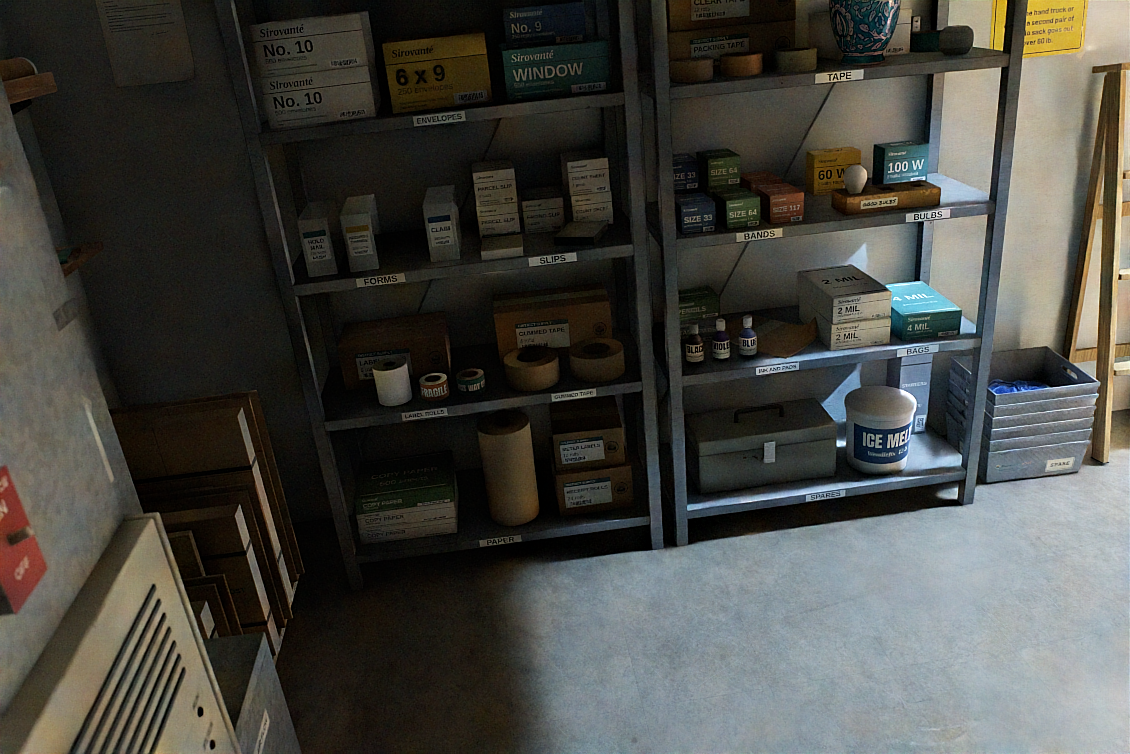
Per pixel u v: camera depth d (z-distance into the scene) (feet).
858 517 8.732
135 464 7.153
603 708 6.774
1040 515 8.460
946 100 8.466
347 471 9.421
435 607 8.075
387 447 9.355
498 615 7.893
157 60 7.593
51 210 7.875
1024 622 7.161
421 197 8.331
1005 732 6.178
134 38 7.503
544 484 9.103
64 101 7.652
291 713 7.011
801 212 7.442
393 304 8.727
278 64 6.615
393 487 8.316
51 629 2.922
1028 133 8.683
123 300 8.425
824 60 7.589
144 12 7.430
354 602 8.245
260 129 6.702
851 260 9.040
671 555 8.462
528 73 6.827
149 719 3.300
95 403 4.287
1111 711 6.237
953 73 8.366
